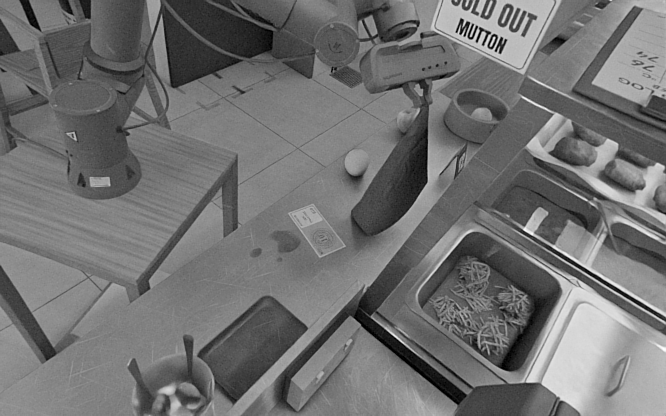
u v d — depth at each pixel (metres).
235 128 2.547
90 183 0.973
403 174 0.934
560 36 1.951
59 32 1.547
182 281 0.877
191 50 2.643
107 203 0.995
